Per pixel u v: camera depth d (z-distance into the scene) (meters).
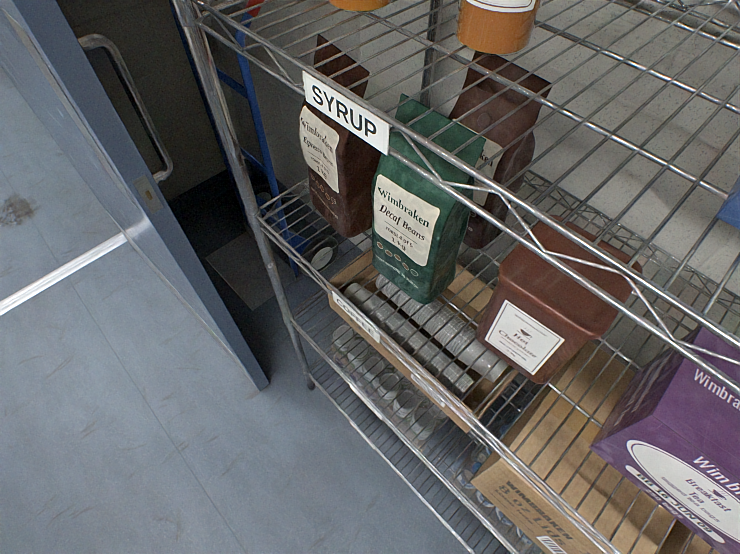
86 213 2.048
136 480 1.373
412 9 0.870
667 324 0.856
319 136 0.610
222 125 0.602
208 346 1.649
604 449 0.513
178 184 1.915
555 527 0.674
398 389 1.148
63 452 1.420
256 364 1.390
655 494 0.492
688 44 0.563
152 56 1.501
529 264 0.492
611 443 0.495
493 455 0.816
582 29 0.653
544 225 0.522
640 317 0.260
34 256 1.898
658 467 0.457
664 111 0.635
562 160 0.819
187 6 0.468
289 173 1.864
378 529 1.299
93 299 1.769
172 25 1.484
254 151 2.024
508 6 0.341
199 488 1.362
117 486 1.362
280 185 2.023
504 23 0.354
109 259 1.889
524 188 0.931
